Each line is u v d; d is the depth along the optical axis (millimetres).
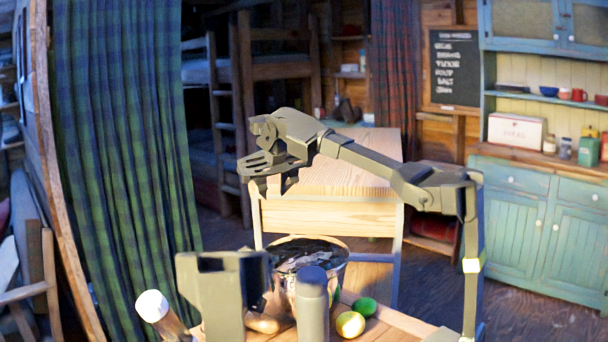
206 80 3443
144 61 1480
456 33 2542
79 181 1366
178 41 1595
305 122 669
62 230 1344
